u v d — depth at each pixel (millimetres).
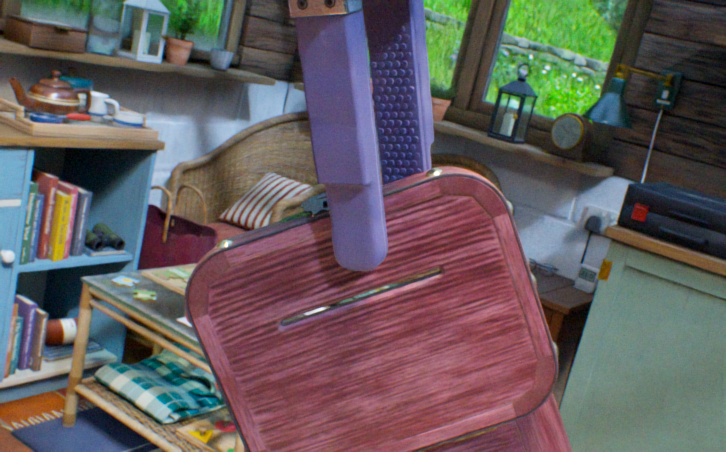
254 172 3388
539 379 421
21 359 2416
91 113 2501
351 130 357
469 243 402
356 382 417
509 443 463
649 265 2218
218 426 2224
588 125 2683
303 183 3389
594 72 10490
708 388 2160
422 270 405
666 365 2217
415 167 421
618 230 2235
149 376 2354
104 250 2509
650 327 2235
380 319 410
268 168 3397
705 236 2158
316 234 398
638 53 2685
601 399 2326
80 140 2267
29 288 2799
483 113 3061
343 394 419
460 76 3089
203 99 3164
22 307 2396
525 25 9874
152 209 2908
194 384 2362
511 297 410
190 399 2293
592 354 2323
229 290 403
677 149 2636
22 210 2212
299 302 406
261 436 423
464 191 395
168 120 3066
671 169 2650
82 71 2708
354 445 426
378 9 400
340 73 350
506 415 425
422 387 420
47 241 2354
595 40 12137
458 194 396
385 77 411
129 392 2256
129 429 2396
